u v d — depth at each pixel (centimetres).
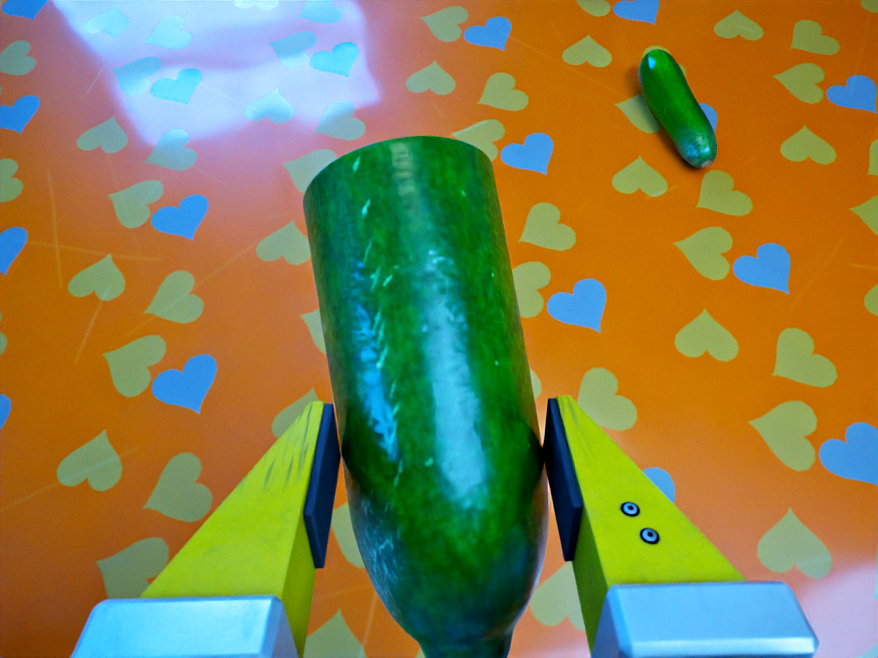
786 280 49.1
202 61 60.8
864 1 61.9
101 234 52.6
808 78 57.8
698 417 44.7
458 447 13.4
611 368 46.4
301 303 49.4
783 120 55.8
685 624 9.7
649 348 47.0
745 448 43.6
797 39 60.0
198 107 58.3
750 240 50.7
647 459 43.5
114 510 43.0
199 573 10.9
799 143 54.7
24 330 49.0
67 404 46.3
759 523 41.5
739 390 45.4
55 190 54.7
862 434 43.8
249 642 9.5
